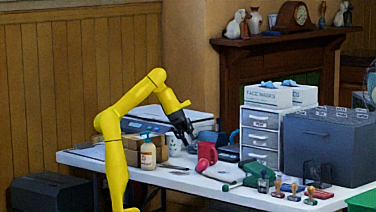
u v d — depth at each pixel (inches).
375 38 291.23
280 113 159.54
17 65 185.44
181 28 212.13
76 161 170.75
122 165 152.11
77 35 196.29
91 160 168.67
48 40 190.48
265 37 213.80
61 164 198.78
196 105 214.05
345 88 256.43
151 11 211.93
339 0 248.31
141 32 210.87
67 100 197.12
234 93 217.21
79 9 195.32
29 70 187.97
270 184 152.10
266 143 164.97
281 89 161.34
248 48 211.99
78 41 196.78
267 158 168.70
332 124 151.29
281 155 161.87
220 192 150.20
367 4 284.21
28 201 184.03
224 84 214.08
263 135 168.23
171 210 225.13
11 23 182.34
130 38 208.50
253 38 211.30
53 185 181.65
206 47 209.38
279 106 160.66
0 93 183.35
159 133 174.77
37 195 181.94
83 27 197.21
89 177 205.78
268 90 160.87
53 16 190.18
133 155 163.41
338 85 254.90
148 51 213.64
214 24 210.21
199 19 208.26
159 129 175.70
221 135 176.26
